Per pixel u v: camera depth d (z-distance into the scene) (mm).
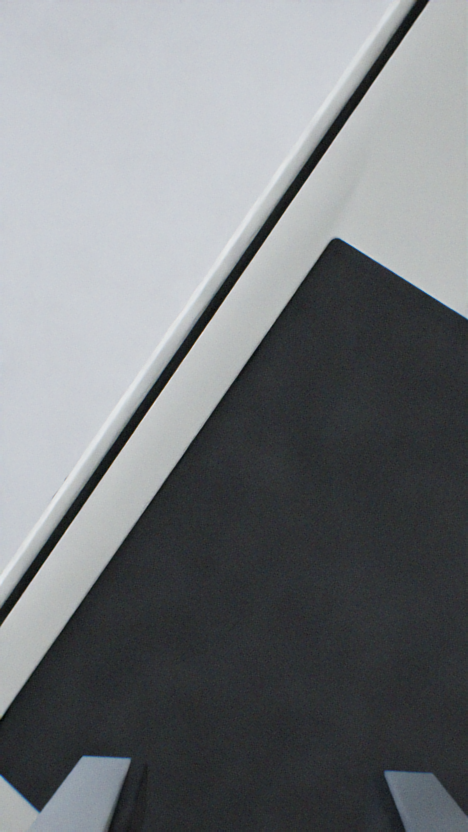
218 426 154
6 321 196
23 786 155
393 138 151
